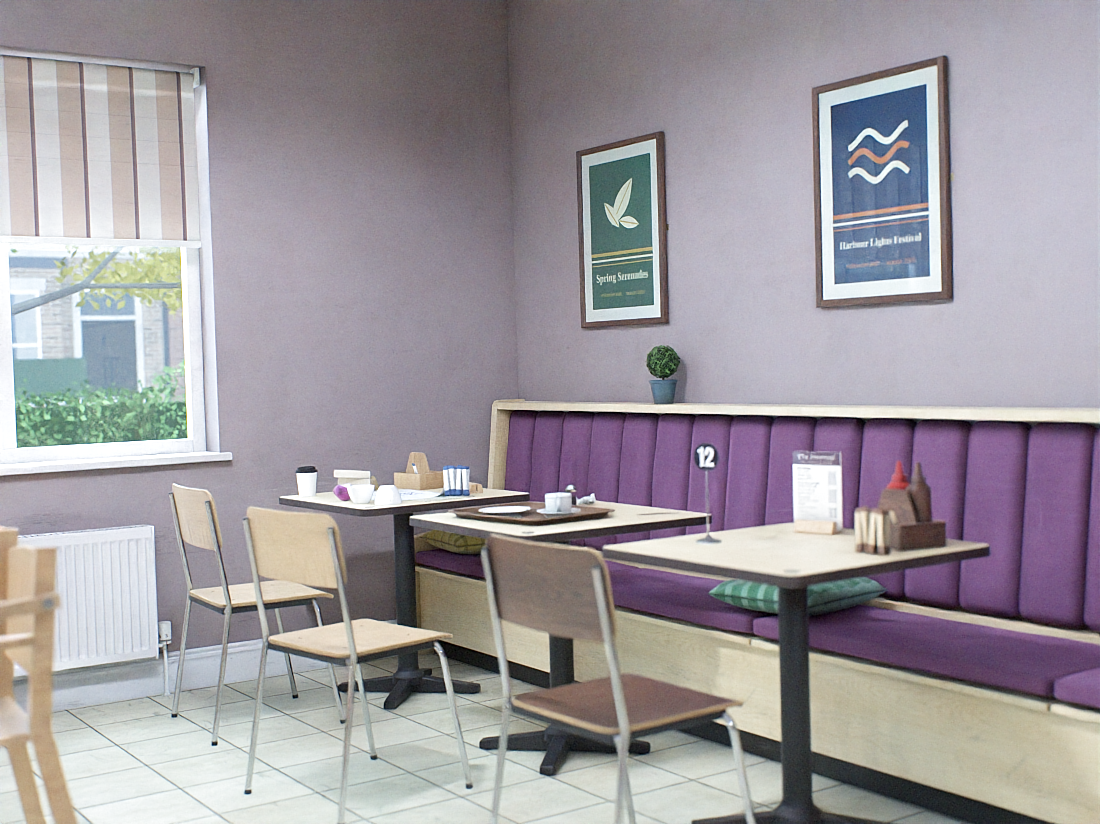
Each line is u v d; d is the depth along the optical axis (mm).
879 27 4384
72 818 2598
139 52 5214
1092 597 3632
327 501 4993
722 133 5011
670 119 5248
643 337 5441
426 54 5911
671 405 5047
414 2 5875
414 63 5879
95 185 5157
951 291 4189
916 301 4309
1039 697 3330
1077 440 3716
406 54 5856
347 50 5701
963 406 4178
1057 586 3725
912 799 3729
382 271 5805
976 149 4098
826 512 3701
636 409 5218
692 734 4481
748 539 3627
